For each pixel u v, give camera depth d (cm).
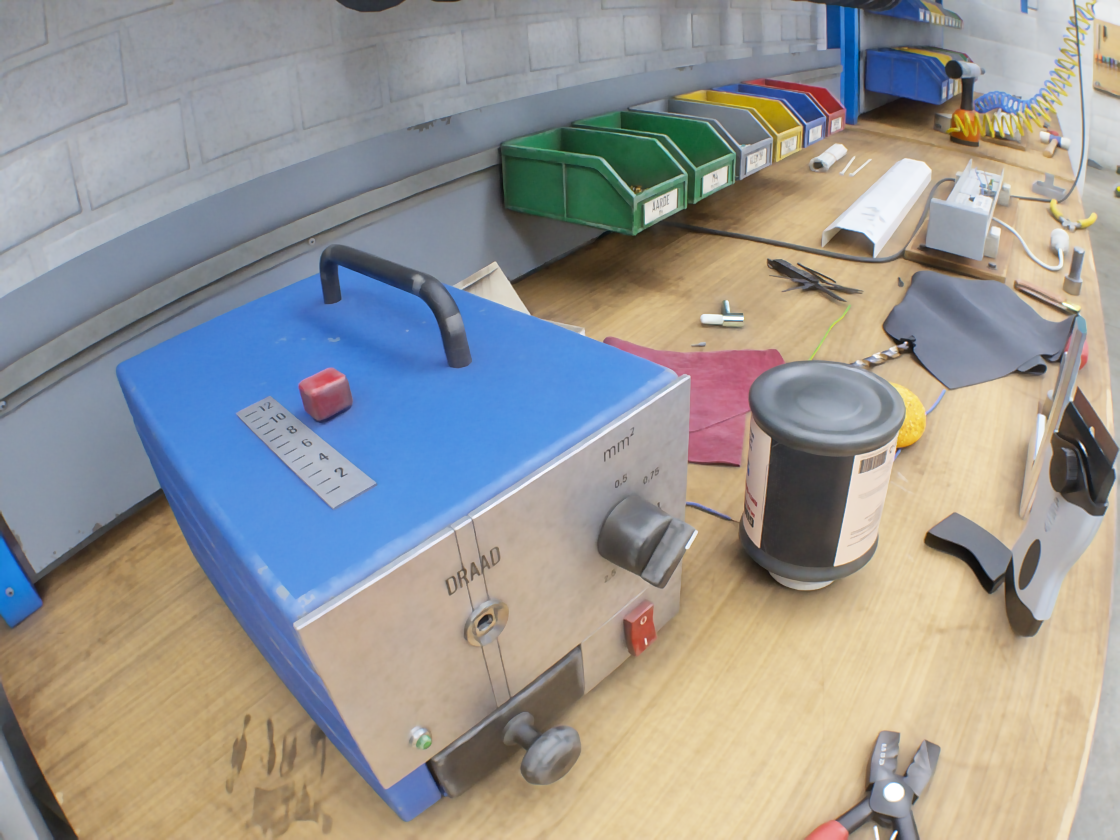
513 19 76.4
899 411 35.5
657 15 99.0
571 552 30.1
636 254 91.5
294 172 52.4
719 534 47.2
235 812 30.0
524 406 30.4
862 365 63.1
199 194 53.1
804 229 98.1
